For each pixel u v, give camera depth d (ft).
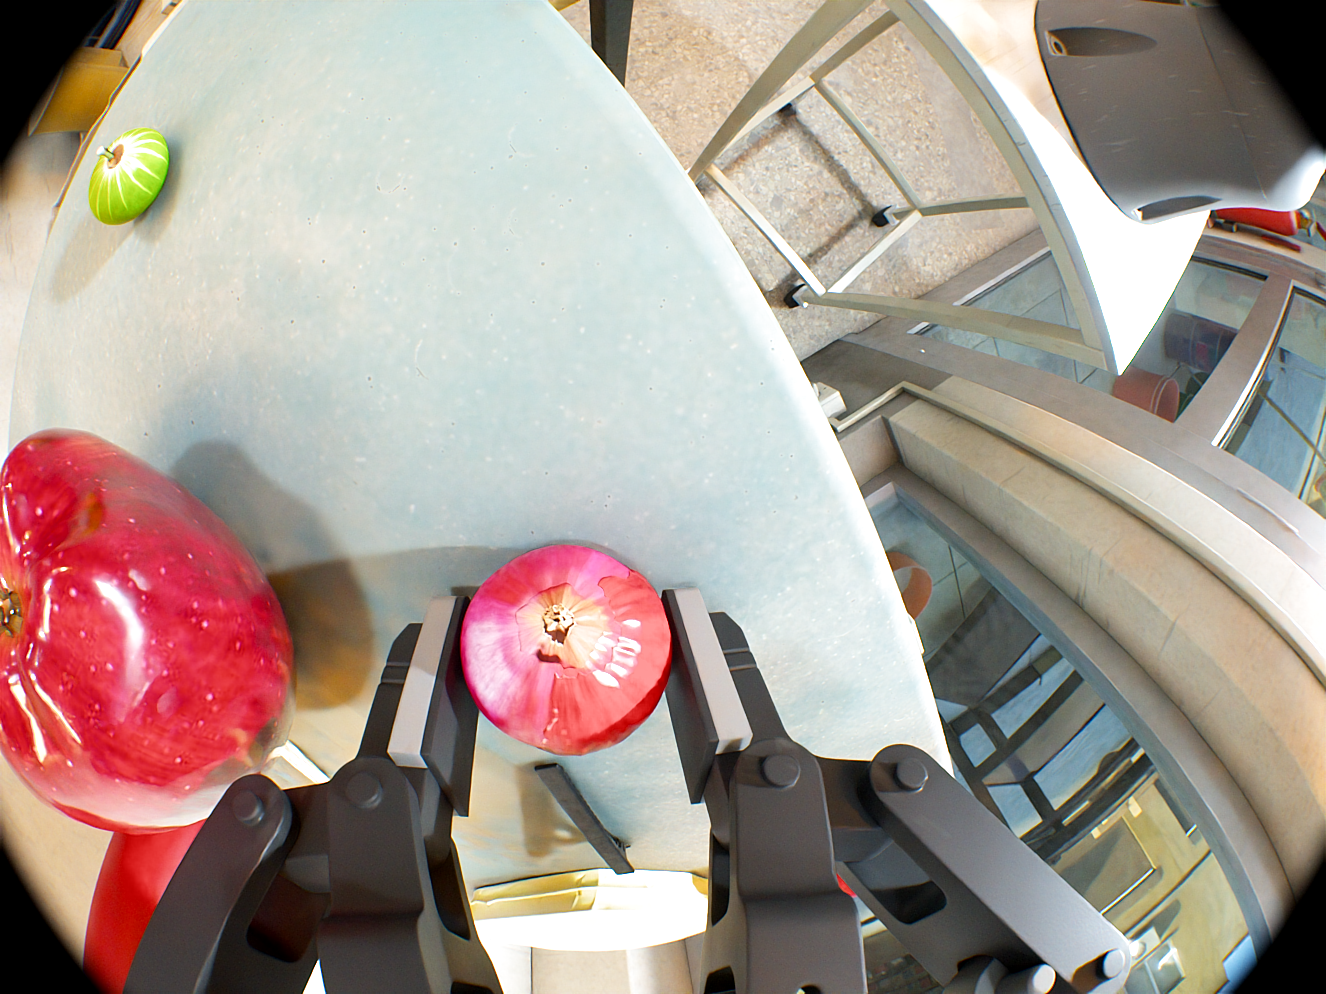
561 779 0.394
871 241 3.271
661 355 0.244
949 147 2.853
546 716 0.197
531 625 0.192
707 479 0.281
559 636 0.191
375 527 0.268
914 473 2.399
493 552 0.286
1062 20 0.337
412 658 0.215
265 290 0.188
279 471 0.240
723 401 0.260
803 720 0.410
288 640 0.221
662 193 0.205
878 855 0.184
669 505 0.286
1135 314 0.807
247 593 0.177
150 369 0.183
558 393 0.247
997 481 1.553
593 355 0.240
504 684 0.196
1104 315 0.807
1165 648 0.779
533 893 0.522
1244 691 0.417
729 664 0.252
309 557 0.271
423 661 0.214
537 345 0.233
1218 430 0.894
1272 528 0.527
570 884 0.524
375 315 0.211
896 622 0.367
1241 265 1.011
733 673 0.246
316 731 0.358
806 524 0.305
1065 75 0.450
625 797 0.442
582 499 0.277
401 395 0.234
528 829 0.463
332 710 0.341
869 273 3.400
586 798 0.436
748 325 0.243
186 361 0.191
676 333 0.240
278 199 0.165
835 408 2.634
